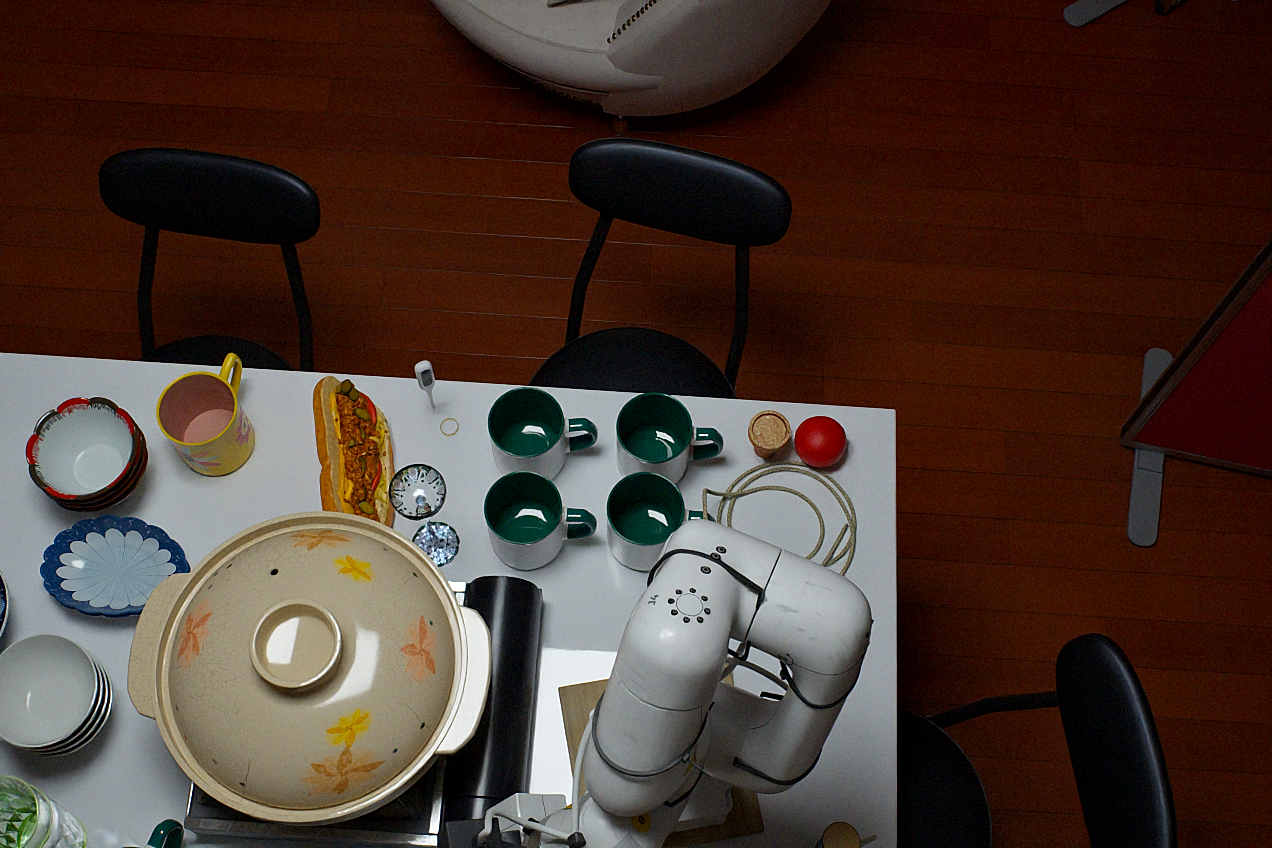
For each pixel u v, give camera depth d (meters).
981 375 2.514
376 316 2.544
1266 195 2.662
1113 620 2.348
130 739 1.561
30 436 1.695
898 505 2.420
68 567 1.607
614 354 2.024
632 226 2.619
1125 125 2.717
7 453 1.686
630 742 1.118
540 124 2.701
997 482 2.438
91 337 2.522
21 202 2.625
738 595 1.130
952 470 2.445
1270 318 2.002
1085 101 2.736
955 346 2.535
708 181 1.877
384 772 1.366
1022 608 2.354
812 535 1.659
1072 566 2.383
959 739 2.272
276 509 1.664
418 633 1.396
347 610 1.389
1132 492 2.418
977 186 2.661
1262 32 2.805
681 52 2.265
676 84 2.361
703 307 2.558
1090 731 1.644
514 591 1.546
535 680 1.579
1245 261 2.608
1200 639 2.338
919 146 2.692
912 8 2.814
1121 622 2.347
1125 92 2.745
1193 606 2.359
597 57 2.304
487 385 1.727
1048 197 2.654
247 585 1.403
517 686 1.514
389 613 1.394
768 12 2.236
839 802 1.545
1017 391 2.503
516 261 2.589
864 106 2.725
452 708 1.391
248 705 1.355
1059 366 2.522
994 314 2.560
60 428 1.608
